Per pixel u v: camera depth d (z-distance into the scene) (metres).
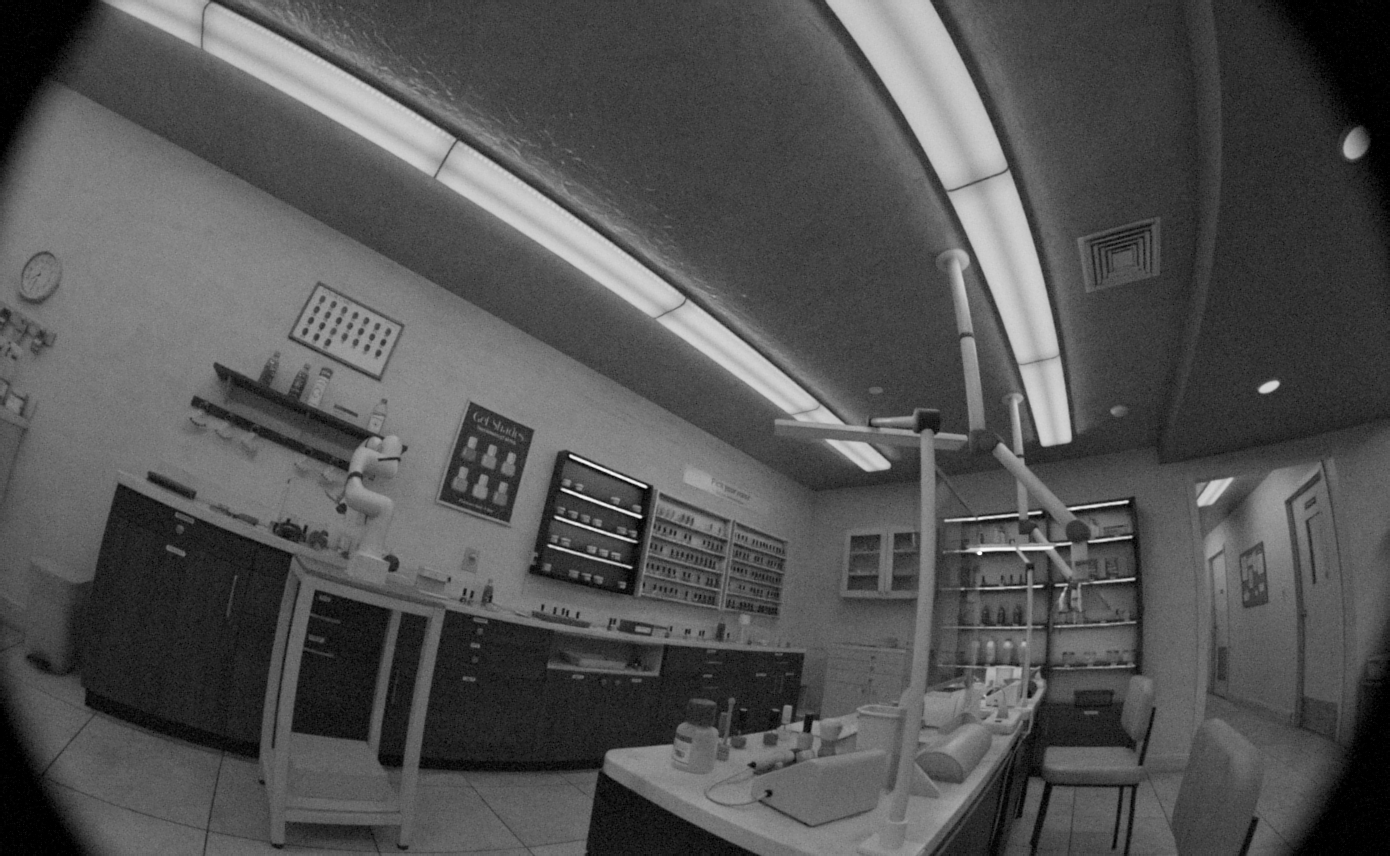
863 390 2.715
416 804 1.269
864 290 1.920
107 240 0.997
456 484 2.267
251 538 1.190
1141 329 1.607
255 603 1.166
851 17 0.856
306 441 1.748
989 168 1.159
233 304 1.520
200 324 1.396
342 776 0.946
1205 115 0.648
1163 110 0.752
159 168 1.160
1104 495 2.732
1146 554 2.347
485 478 2.390
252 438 1.531
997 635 2.958
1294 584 1.796
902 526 3.730
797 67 1.072
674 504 3.338
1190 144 0.789
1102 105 0.847
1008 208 1.271
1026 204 1.282
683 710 2.646
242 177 1.503
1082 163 1.051
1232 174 0.686
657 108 1.275
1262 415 1.564
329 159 1.474
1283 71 0.338
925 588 0.451
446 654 1.765
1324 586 1.373
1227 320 1.162
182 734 0.850
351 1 0.846
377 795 1.008
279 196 1.658
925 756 0.603
